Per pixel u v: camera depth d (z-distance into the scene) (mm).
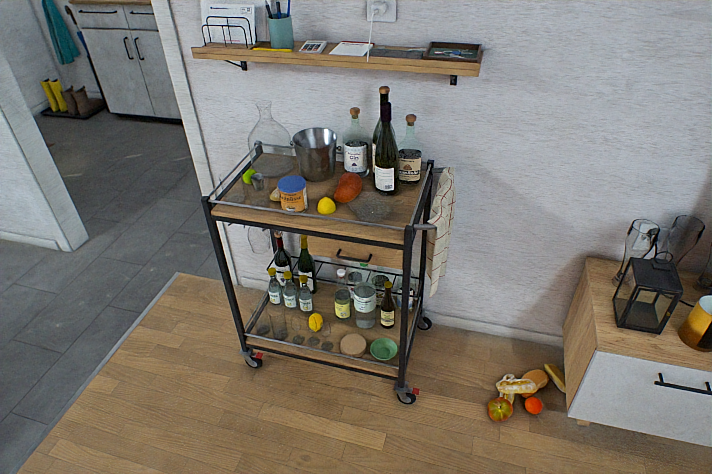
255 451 1709
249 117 1778
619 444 1677
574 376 1641
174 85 1771
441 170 1579
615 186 1537
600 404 1565
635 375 1443
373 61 1343
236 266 2319
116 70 3704
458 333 2101
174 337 2138
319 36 1517
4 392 1932
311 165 1570
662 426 1545
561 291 1855
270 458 1687
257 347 1890
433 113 1565
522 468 1626
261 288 2348
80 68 4269
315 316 1909
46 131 3907
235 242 2217
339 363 1803
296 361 2014
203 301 2309
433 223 1332
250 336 1910
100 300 2337
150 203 3000
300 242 1923
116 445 1740
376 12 1346
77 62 4237
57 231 2554
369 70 1538
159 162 3414
